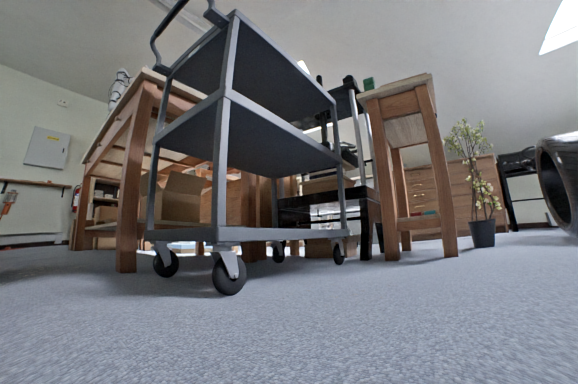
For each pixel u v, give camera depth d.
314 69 2.712
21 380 0.187
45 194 2.635
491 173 2.085
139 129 0.860
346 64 2.545
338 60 2.537
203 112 0.613
